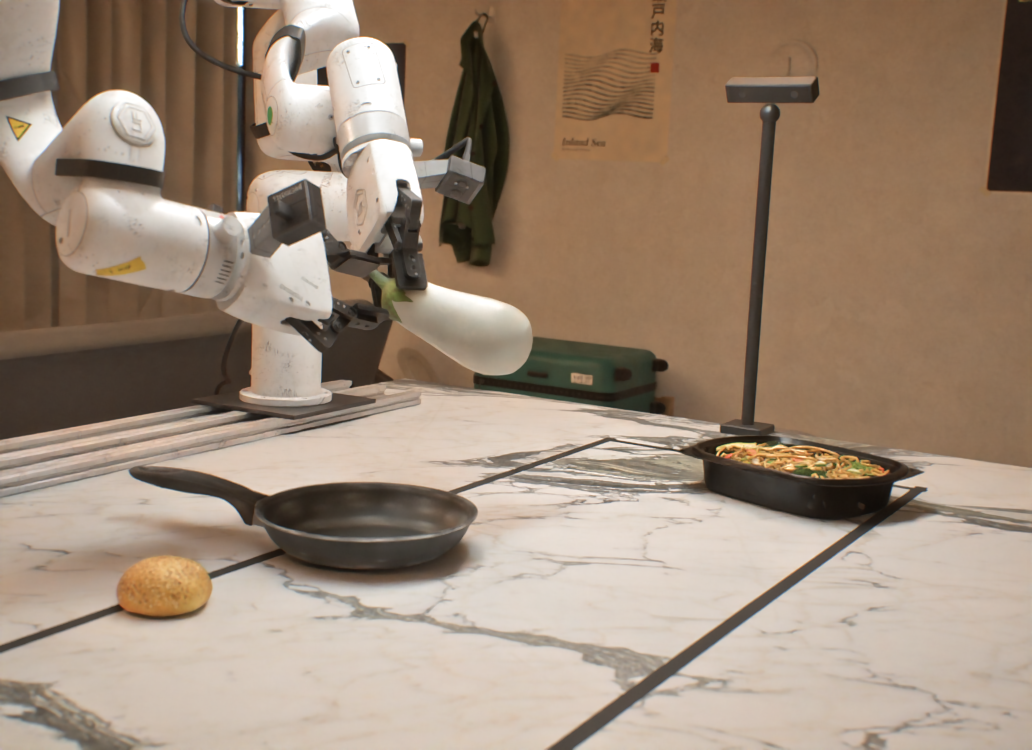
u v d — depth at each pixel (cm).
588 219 449.1
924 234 393.8
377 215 132.0
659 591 114.7
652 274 438.9
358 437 173.9
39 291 569.5
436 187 143.7
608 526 135.2
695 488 153.7
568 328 456.8
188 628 100.9
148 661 94.1
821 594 116.3
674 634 104.2
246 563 117.4
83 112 109.7
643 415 199.7
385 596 110.0
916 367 398.4
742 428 187.0
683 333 435.2
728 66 419.4
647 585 116.2
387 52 143.5
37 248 567.0
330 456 161.9
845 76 401.3
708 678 95.4
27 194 115.1
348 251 127.4
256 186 177.4
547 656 98.1
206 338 375.7
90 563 115.9
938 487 160.7
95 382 345.3
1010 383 385.6
